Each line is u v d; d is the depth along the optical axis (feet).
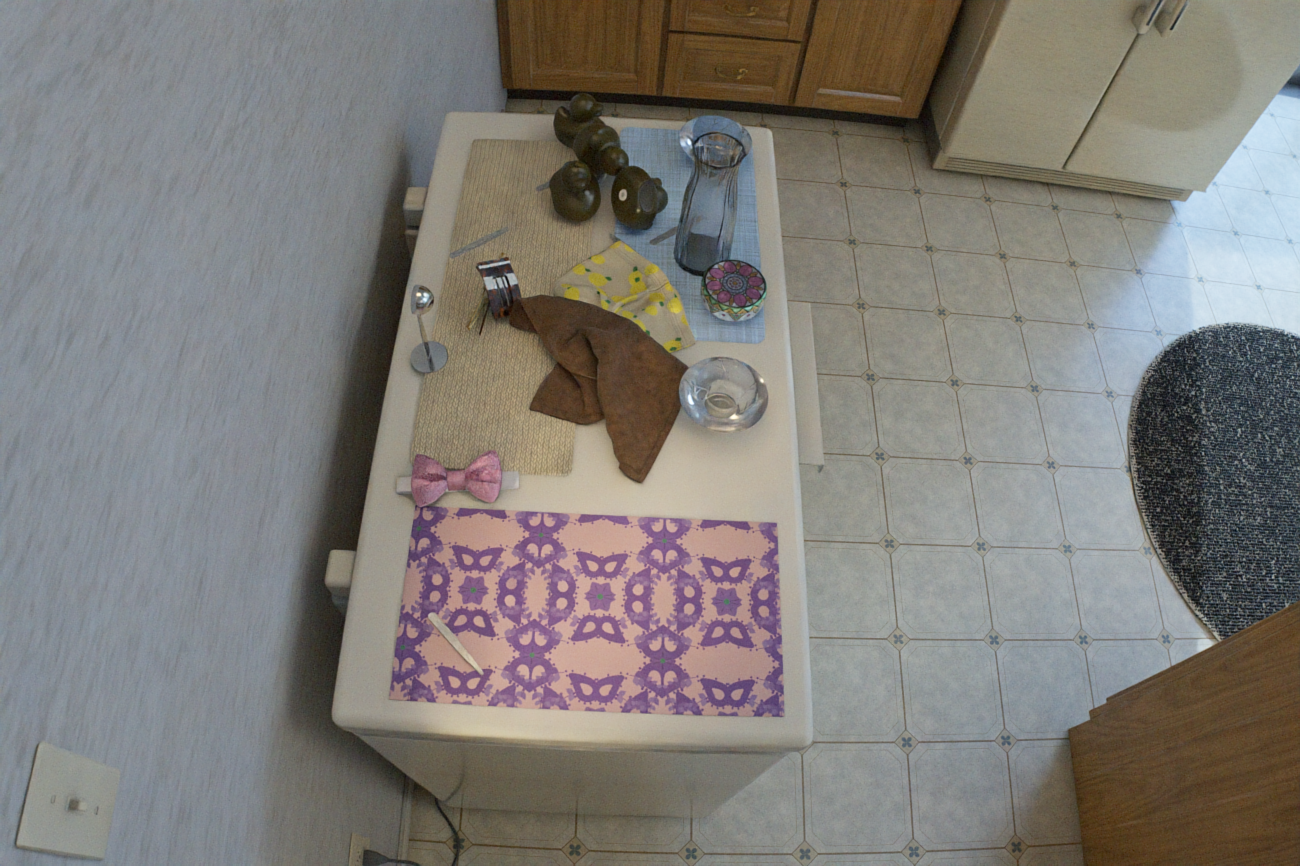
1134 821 4.998
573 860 5.430
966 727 5.959
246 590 2.868
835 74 7.947
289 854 3.274
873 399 7.204
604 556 3.407
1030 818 5.665
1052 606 6.421
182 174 2.228
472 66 6.585
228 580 2.714
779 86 8.102
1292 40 6.542
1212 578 6.576
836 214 8.166
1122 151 7.869
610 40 7.708
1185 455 7.114
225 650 2.694
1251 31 6.521
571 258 4.080
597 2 7.350
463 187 4.263
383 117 4.216
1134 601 6.469
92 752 1.886
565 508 3.499
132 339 2.046
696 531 3.478
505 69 8.081
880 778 5.771
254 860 2.902
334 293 3.686
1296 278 8.293
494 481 3.471
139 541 2.129
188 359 2.367
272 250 2.942
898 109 8.263
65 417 1.771
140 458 2.121
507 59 7.977
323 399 3.631
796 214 8.132
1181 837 4.510
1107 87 7.293
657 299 3.953
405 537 3.402
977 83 7.338
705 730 3.118
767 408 3.769
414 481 3.454
